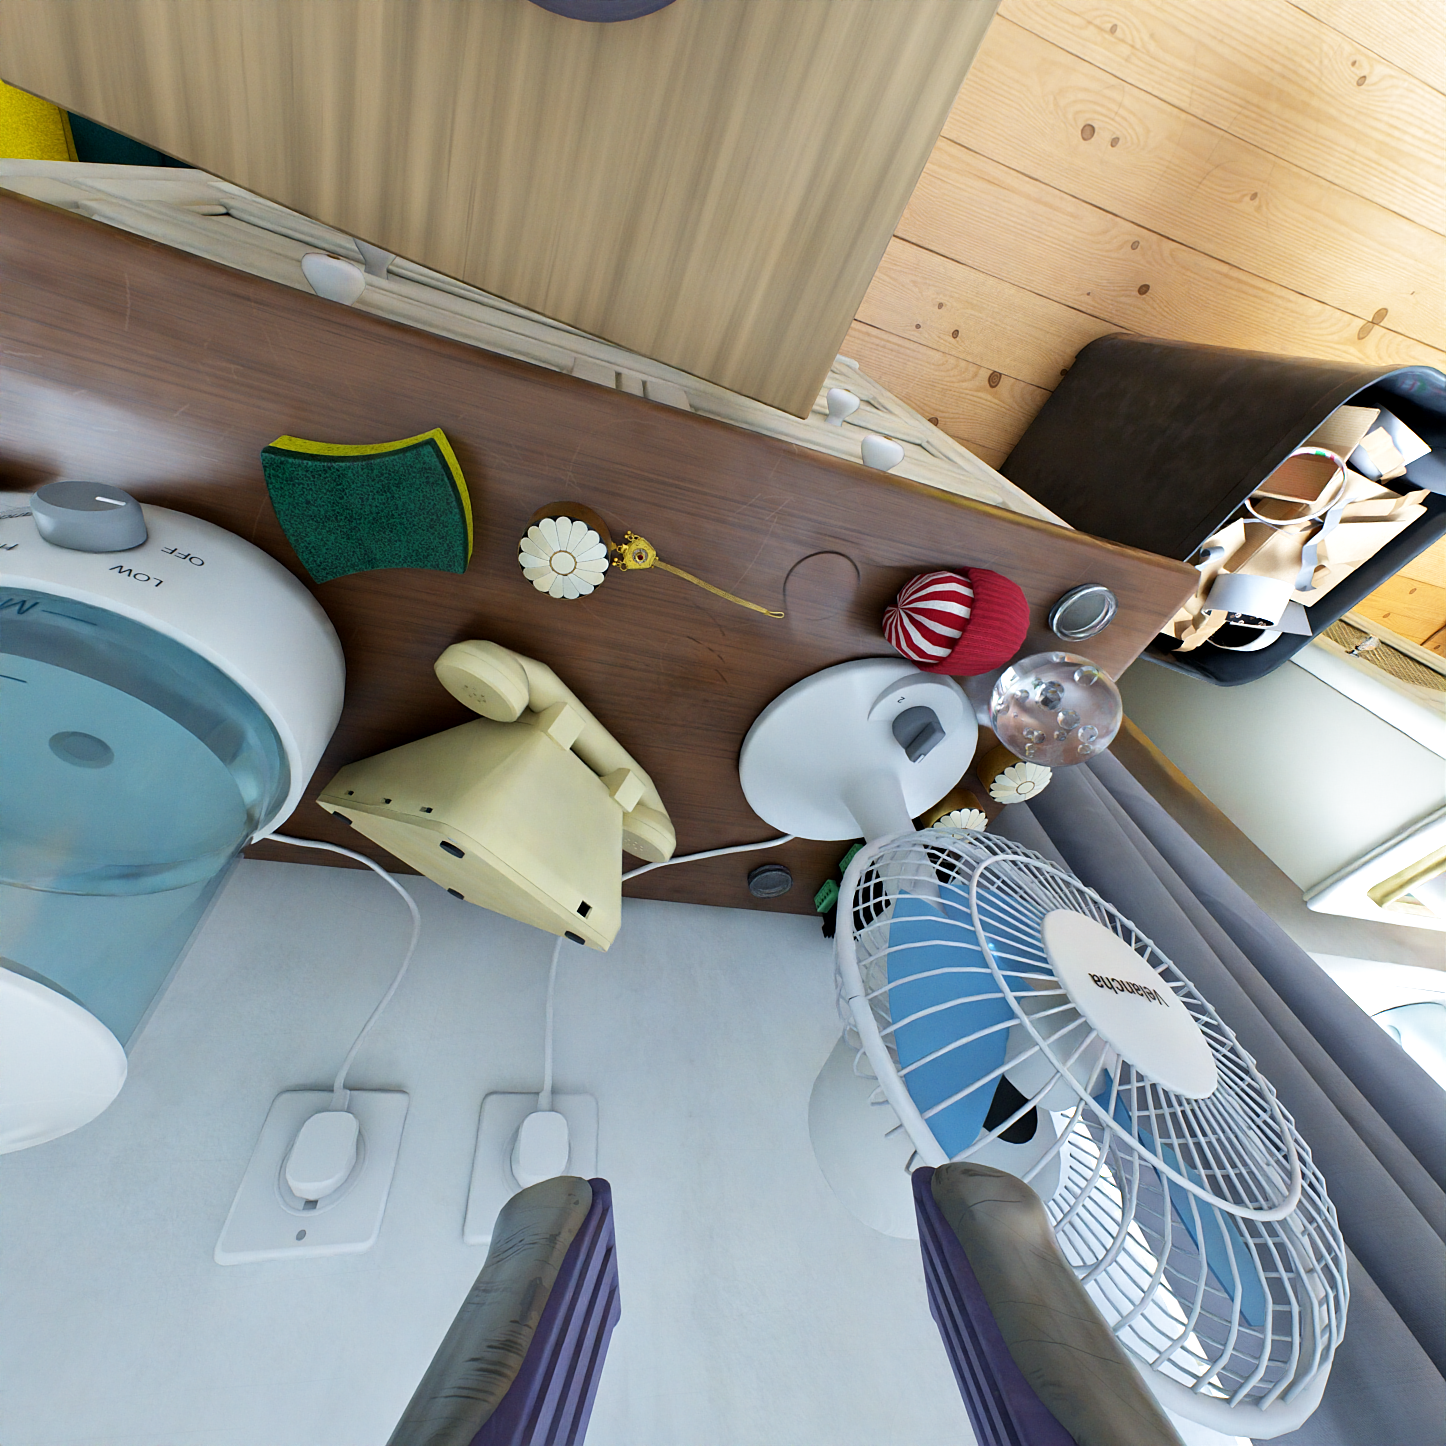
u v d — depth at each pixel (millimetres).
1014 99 917
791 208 325
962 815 527
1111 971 284
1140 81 921
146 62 278
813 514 377
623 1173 450
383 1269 381
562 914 375
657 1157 464
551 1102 449
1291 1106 446
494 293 335
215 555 318
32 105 514
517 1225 75
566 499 358
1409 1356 349
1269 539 849
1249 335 1143
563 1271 69
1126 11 878
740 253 334
